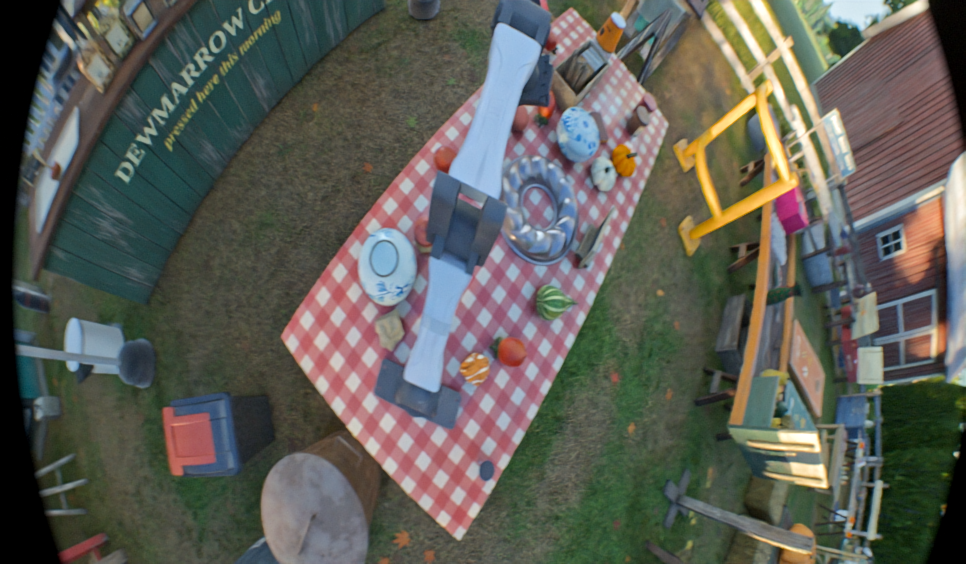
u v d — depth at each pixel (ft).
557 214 2.539
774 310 5.880
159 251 3.236
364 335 1.993
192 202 3.705
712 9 11.696
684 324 6.595
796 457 3.349
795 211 6.085
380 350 2.007
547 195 2.589
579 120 2.440
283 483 2.298
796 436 3.157
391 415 1.951
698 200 7.617
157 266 3.287
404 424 1.964
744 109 5.339
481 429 2.102
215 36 2.603
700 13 5.099
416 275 2.167
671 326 6.456
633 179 2.939
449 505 1.940
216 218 4.099
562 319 2.424
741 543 5.685
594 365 5.697
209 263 3.949
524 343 2.302
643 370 6.013
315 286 1.945
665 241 6.831
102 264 1.890
